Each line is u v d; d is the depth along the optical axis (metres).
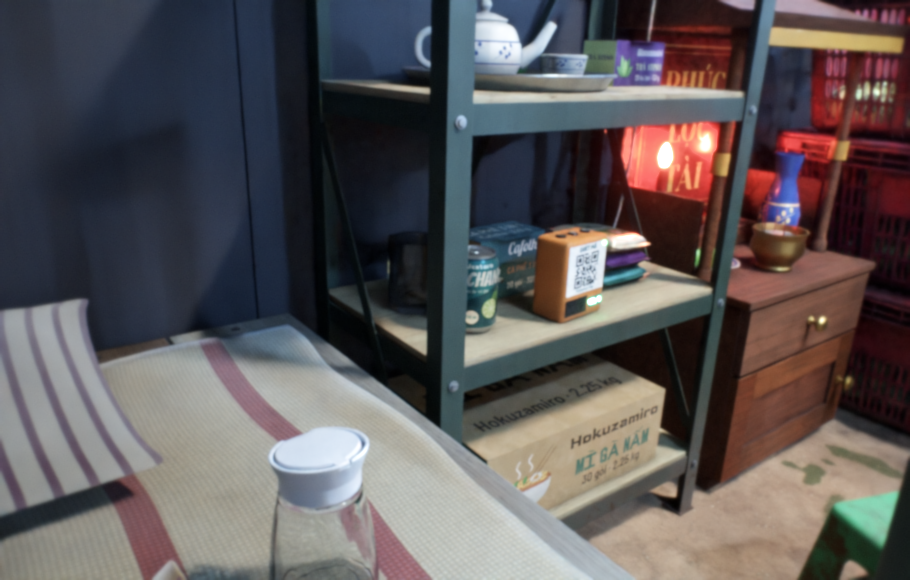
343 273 1.134
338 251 1.116
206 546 0.552
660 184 1.446
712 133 1.594
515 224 1.141
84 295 0.905
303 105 1.010
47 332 0.698
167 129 0.908
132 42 0.855
